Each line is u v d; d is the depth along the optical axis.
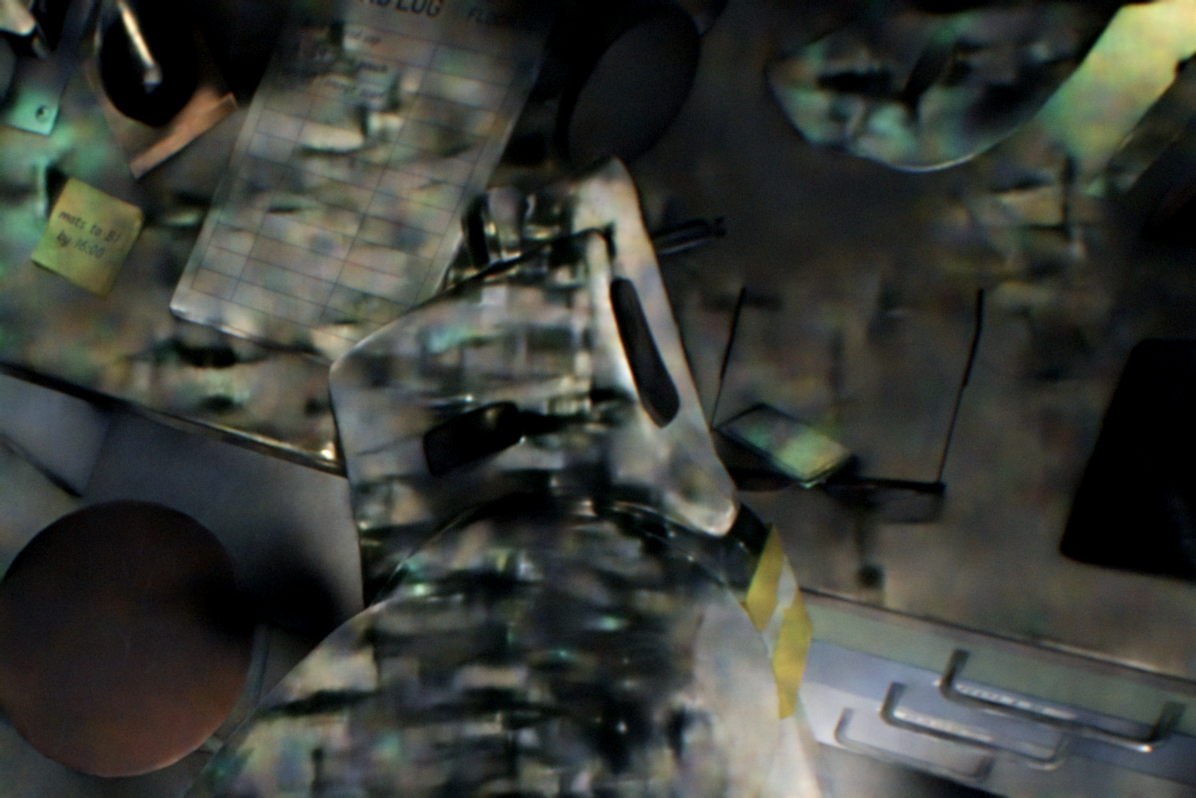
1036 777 1.230
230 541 1.759
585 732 0.162
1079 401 0.796
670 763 0.169
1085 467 0.791
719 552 0.229
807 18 0.868
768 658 0.221
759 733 0.219
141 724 1.279
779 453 0.801
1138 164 0.785
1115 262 0.801
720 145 0.875
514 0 0.914
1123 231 0.802
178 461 1.797
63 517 1.336
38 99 1.036
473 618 0.183
